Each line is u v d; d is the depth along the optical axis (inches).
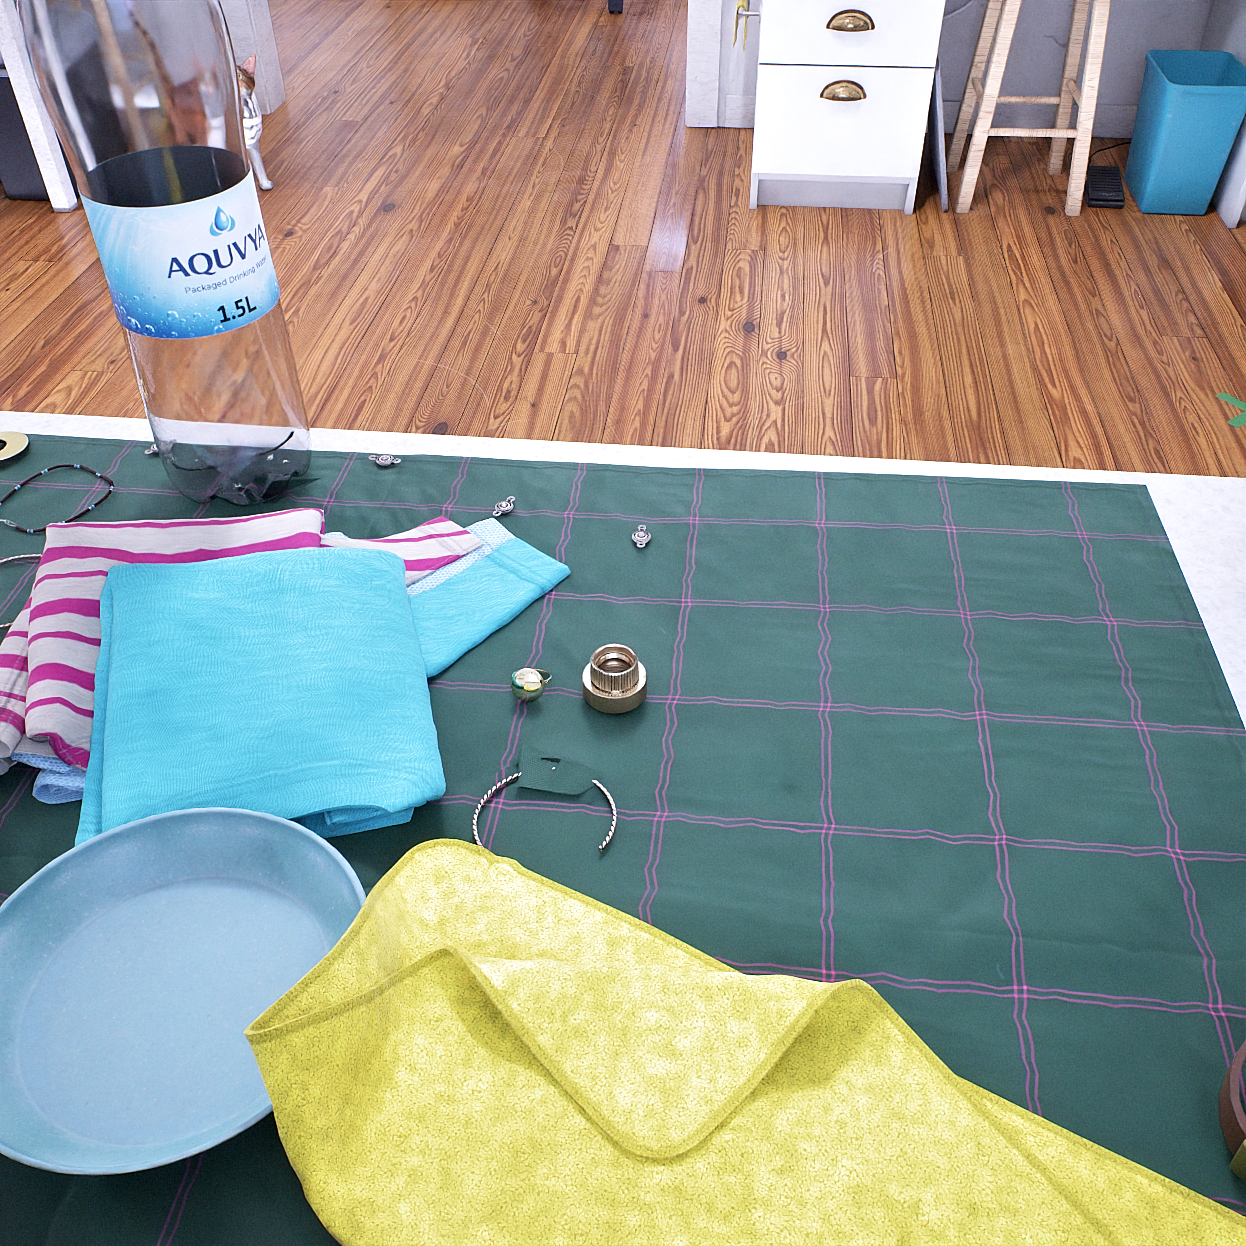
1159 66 111.96
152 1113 15.98
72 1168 14.61
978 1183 15.17
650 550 25.40
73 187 116.82
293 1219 15.12
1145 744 21.03
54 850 19.57
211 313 23.50
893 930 18.02
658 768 20.75
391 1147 15.62
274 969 17.61
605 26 161.22
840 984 16.54
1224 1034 16.86
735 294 100.64
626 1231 14.78
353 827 19.67
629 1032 16.68
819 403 87.23
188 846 18.91
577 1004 16.83
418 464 27.96
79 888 18.31
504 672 22.62
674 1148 15.46
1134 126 114.60
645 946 17.92
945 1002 17.28
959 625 23.47
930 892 18.71
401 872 18.63
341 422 86.05
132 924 18.23
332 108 137.43
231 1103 16.07
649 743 21.19
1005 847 19.37
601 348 93.87
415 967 17.37
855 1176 15.25
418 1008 17.08
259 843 18.86
